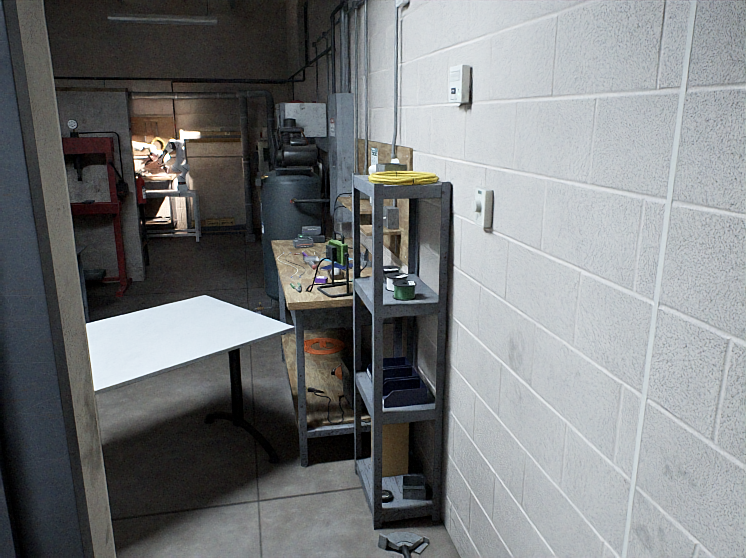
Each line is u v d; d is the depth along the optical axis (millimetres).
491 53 1890
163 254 7858
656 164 1166
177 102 9017
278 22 9036
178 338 2796
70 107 6011
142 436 3375
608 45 1295
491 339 2012
